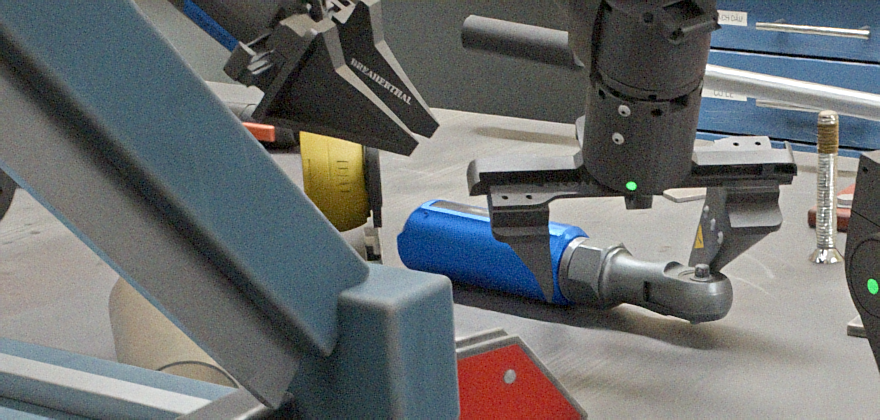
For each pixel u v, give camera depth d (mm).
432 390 681
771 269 1075
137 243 588
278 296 633
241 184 607
